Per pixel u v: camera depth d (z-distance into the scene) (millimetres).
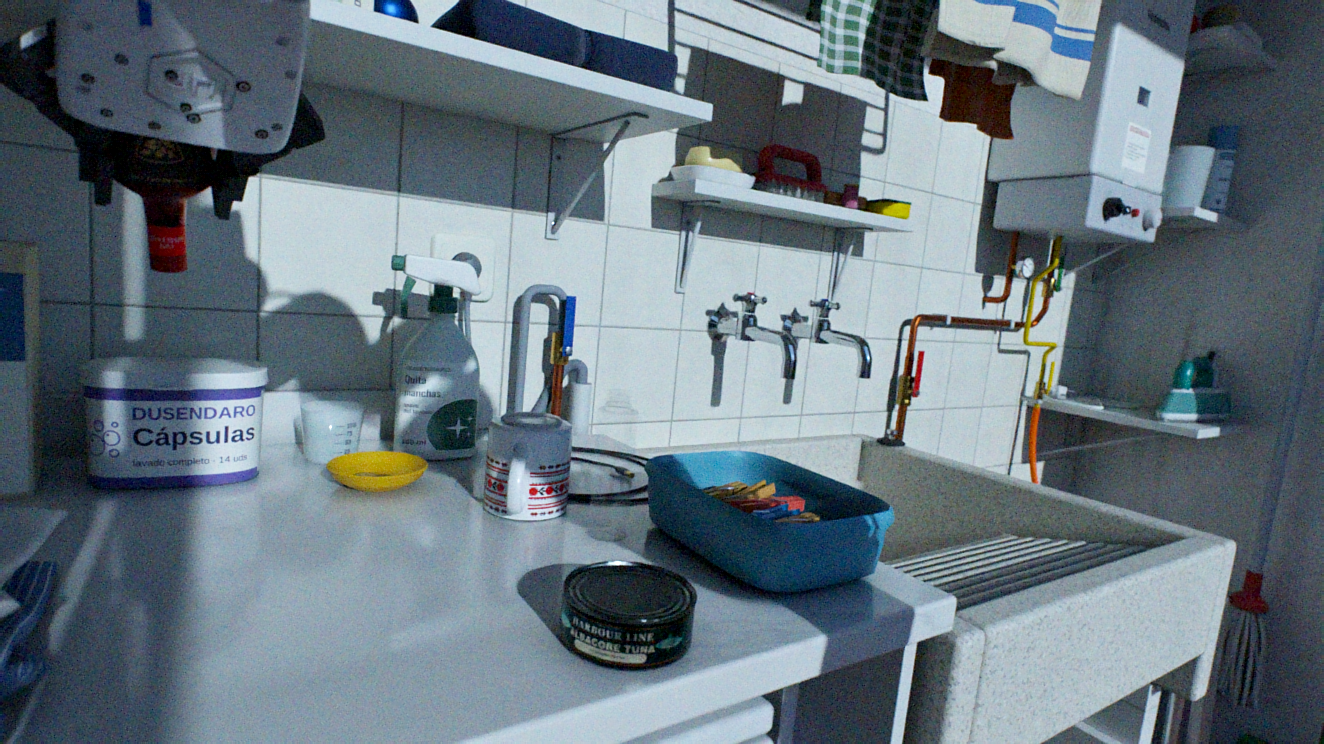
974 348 1605
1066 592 695
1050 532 1081
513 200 952
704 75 1088
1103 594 715
